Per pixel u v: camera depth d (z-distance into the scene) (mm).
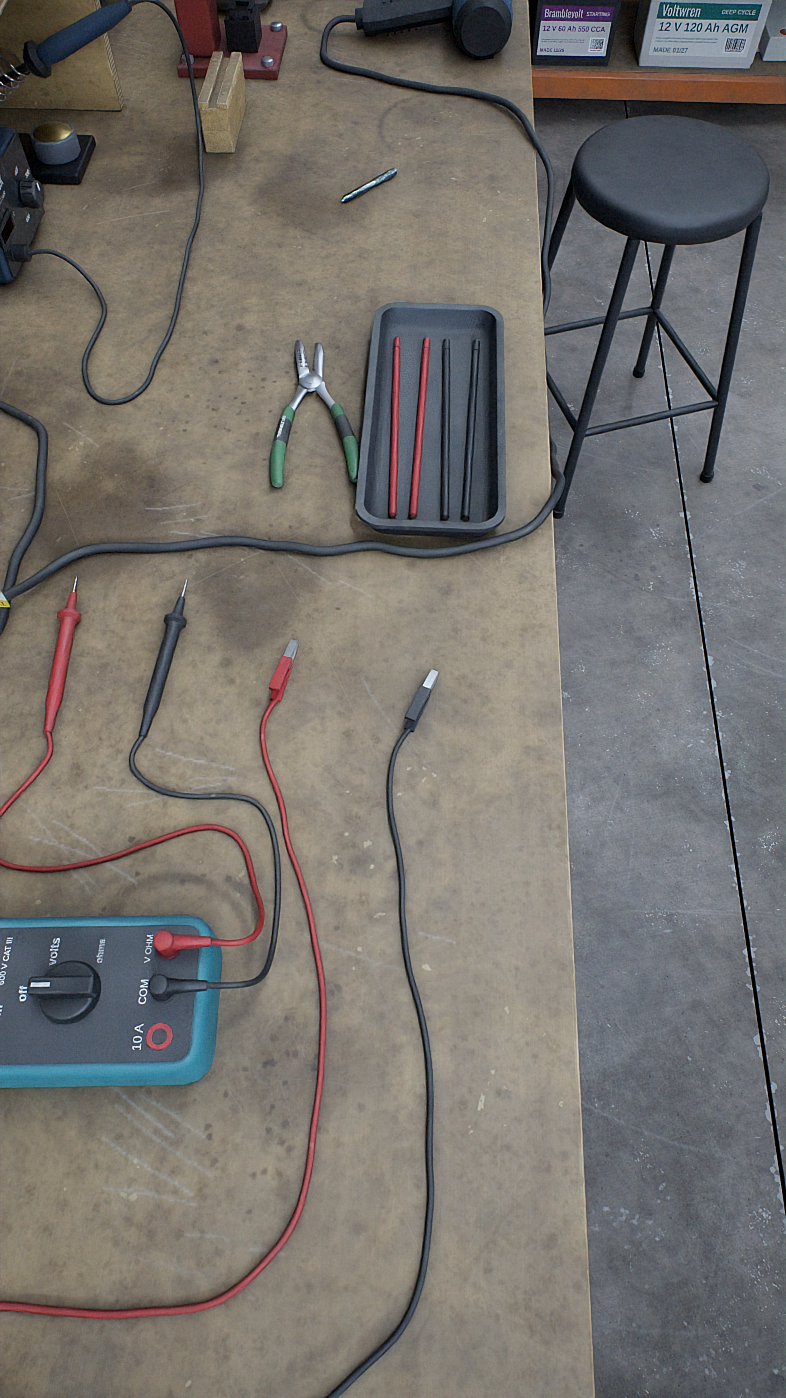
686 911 1473
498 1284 462
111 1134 498
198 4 1026
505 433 772
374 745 620
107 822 591
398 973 542
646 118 1558
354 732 625
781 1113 1320
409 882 570
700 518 1901
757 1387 1157
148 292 870
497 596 684
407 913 560
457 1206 480
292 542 702
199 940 497
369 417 747
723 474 1965
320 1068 511
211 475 748
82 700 638
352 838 585
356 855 580
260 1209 479
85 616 676
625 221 1436
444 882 570
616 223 1447
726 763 1610
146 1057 480
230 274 884
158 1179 486
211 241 911
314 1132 495
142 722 621
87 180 967
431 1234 473
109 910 561
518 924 557
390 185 961
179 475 748
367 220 929
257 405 790
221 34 1105
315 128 1018
